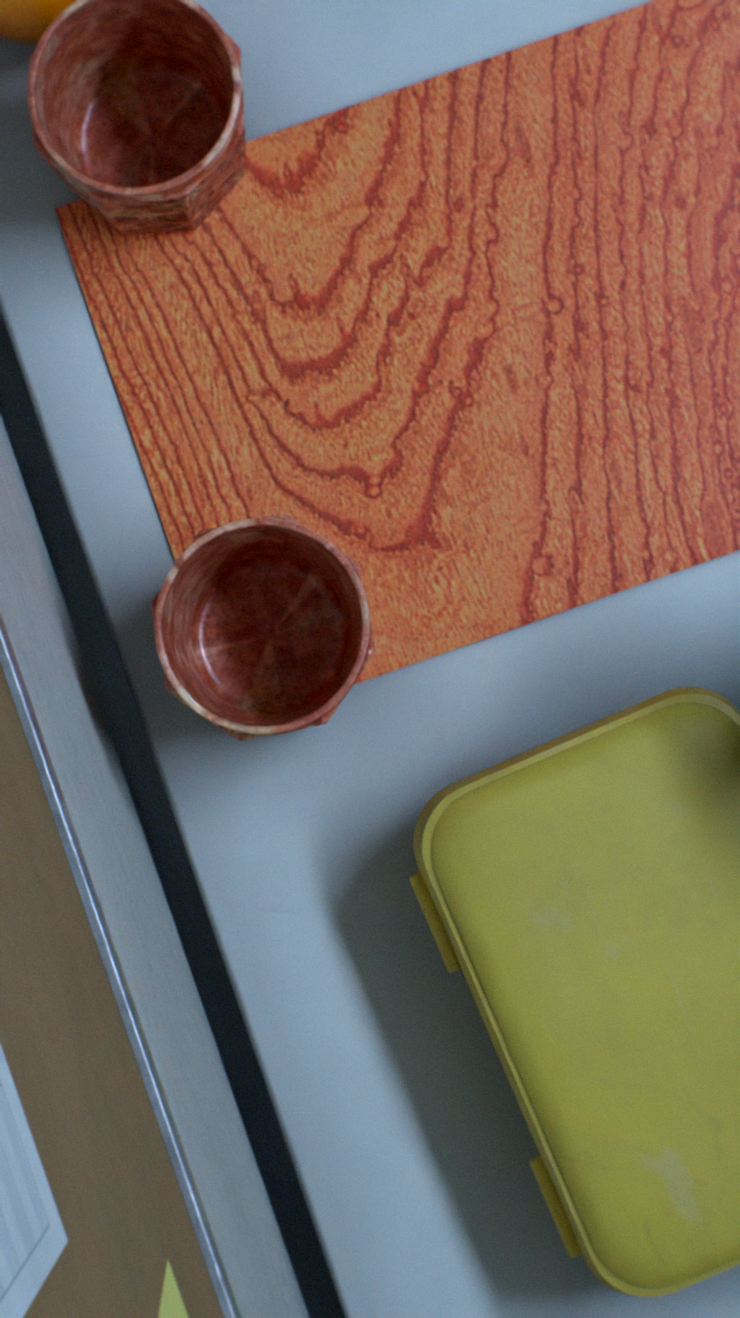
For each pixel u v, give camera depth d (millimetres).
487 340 1361
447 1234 1350
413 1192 1351
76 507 1360
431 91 1364
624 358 1360
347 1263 1349
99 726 1342
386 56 1366
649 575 1357
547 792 1282
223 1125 1278
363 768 1356
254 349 1360
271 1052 1352
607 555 1358
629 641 1358
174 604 1288
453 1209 1350
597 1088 1278
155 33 1321
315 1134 1351
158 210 1311
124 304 1361
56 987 777
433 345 1360
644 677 1358
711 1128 1277
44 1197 639
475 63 1364
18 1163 621
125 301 1361
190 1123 1149
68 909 859
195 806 1356
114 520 1360
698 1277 1281
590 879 1281
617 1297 1349
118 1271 714
